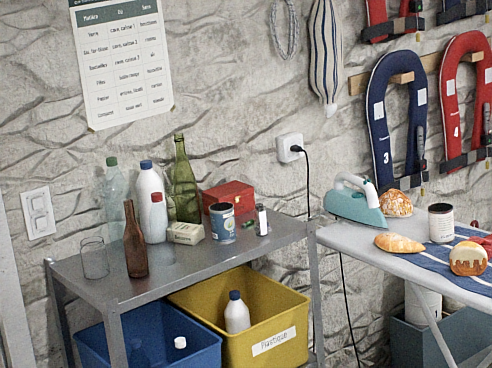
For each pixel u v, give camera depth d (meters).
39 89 2.376
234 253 2.441
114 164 2.436
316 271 2.624
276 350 2.607
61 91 2.417
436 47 3.335
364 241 2.629
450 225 2.533
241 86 2.799
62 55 2.396
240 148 2.851
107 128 2.531
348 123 3.132
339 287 3.290
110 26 2.464
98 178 2.549
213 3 2.664
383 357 3.543
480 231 2.613
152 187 2.504
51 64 2.381
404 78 3.099
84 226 2.554
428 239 2.598
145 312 2.718
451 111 3.358
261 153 2.911
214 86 2.734
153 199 2.351
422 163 3.273
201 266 2.380
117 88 2.520
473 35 3.344
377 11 3.003
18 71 2.328
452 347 3.464
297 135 2.929
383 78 3.090
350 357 3.417
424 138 3.296
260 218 2.515
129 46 2.515
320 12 2.825
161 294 2.290
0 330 2.493
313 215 2.918
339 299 3.305
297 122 2.980
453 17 3.248
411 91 3.215
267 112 2.889
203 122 2.737
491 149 3.574
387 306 3.489
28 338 2.505
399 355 3.475
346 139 3.143
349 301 3.342
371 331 3.461
